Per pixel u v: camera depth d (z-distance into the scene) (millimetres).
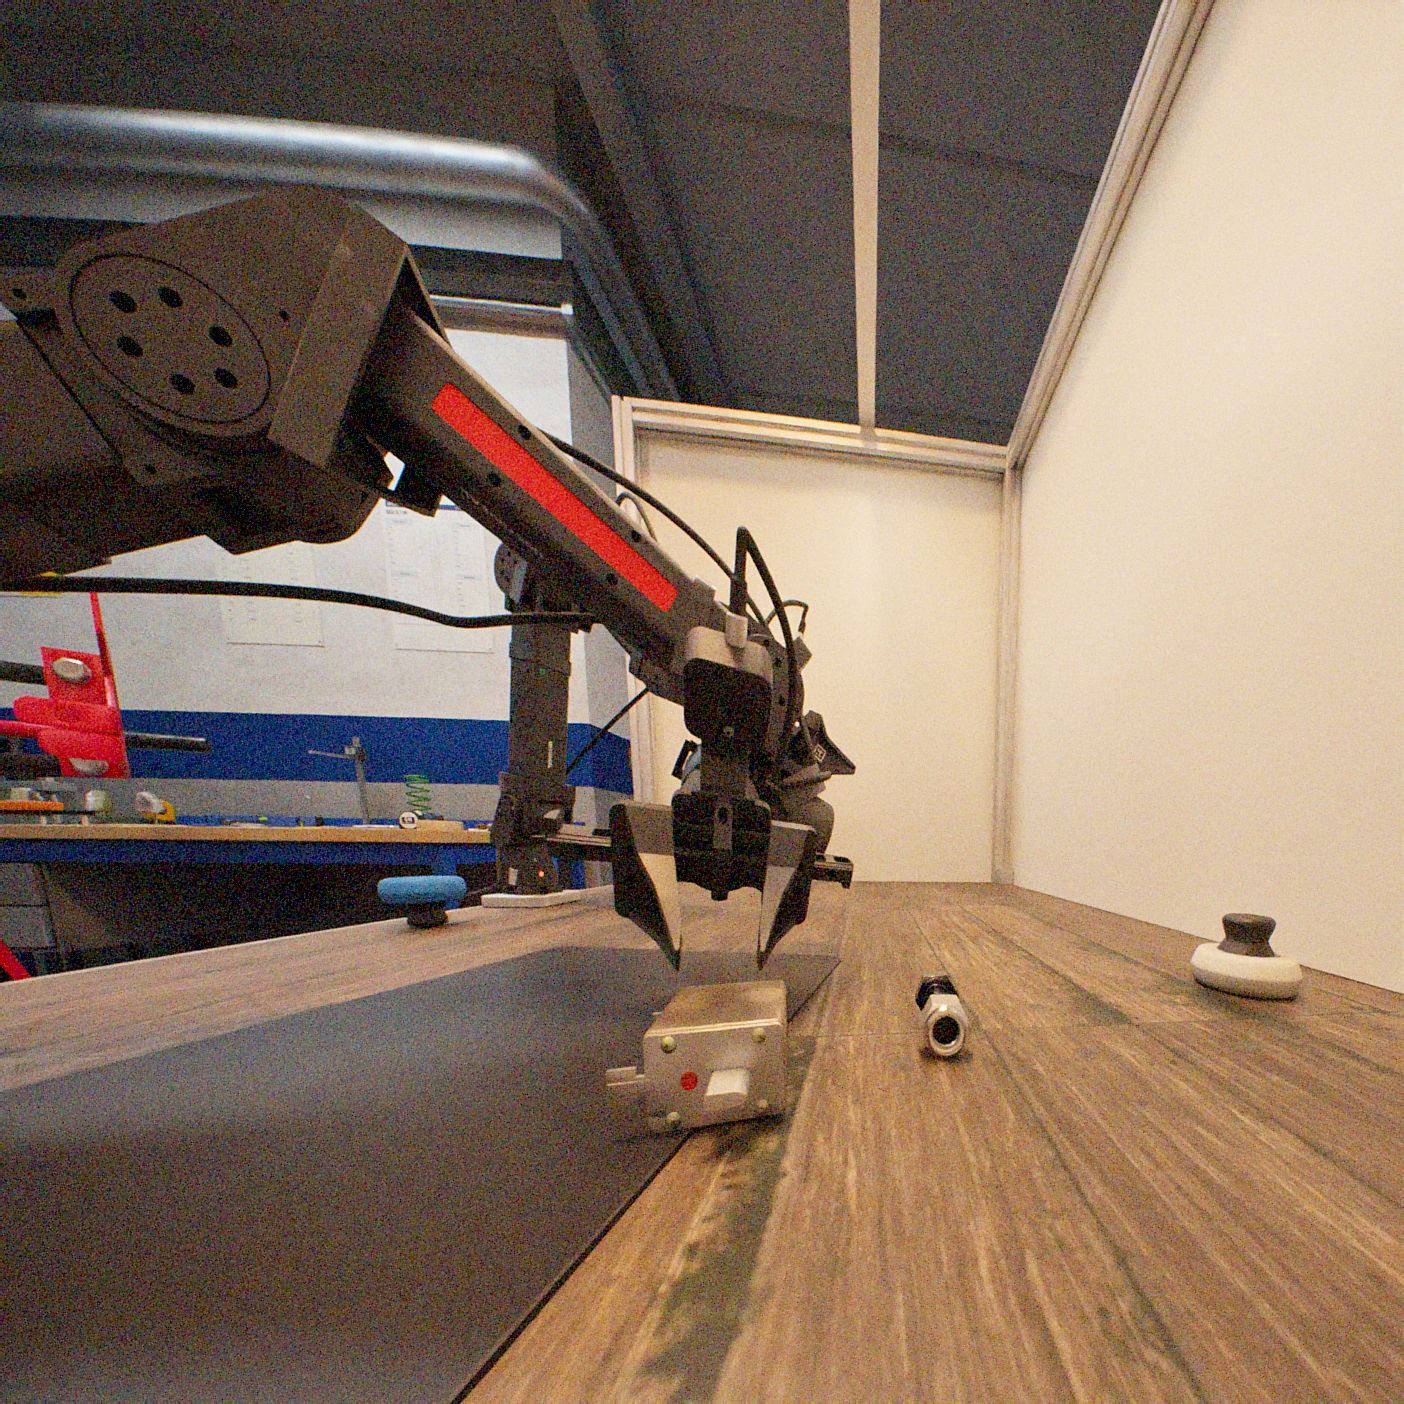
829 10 1503
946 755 1137
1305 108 347
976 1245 105
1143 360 573
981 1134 146
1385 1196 120
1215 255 448
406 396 208
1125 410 616
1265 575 399
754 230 2096
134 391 156
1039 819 947
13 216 1436
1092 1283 96
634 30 1540
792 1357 81
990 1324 88
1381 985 308
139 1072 164
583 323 1803
